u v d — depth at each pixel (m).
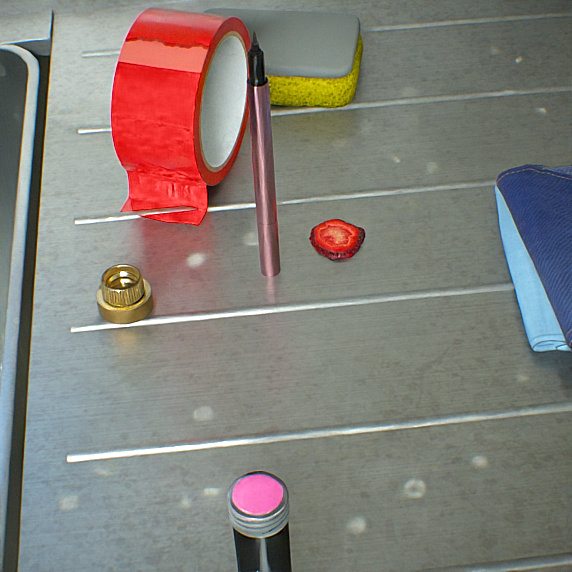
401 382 0.661
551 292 0.672
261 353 0.680
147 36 0.727
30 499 0.615
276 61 0.822
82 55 0.894
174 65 0.716
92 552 0.592
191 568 0.583
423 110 0.831
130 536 0.598
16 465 0.649
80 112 0.846
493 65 0.866
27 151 0.814
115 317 0.692
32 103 0.853
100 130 0.829
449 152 0.798
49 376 0.674
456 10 0.918
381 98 0.843
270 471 0.622
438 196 0.767
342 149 0.805
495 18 0.906
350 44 0.833
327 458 0.627
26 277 0.742
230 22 0.743
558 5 0.919
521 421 0.638
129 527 0.601
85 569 0.585
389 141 0.809
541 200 0.717
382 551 0.586
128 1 0.939
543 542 0.585
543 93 0.840
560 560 0.575
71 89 0.866
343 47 0.831
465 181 0.774
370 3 0.930
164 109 0.718
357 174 0.786
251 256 0.736
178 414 0.651
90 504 0.612
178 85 0.714
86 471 0.627
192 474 0.623
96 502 0.613
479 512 0.599
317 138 0.814
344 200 0.768
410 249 0.734
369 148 0.804
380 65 0.871
